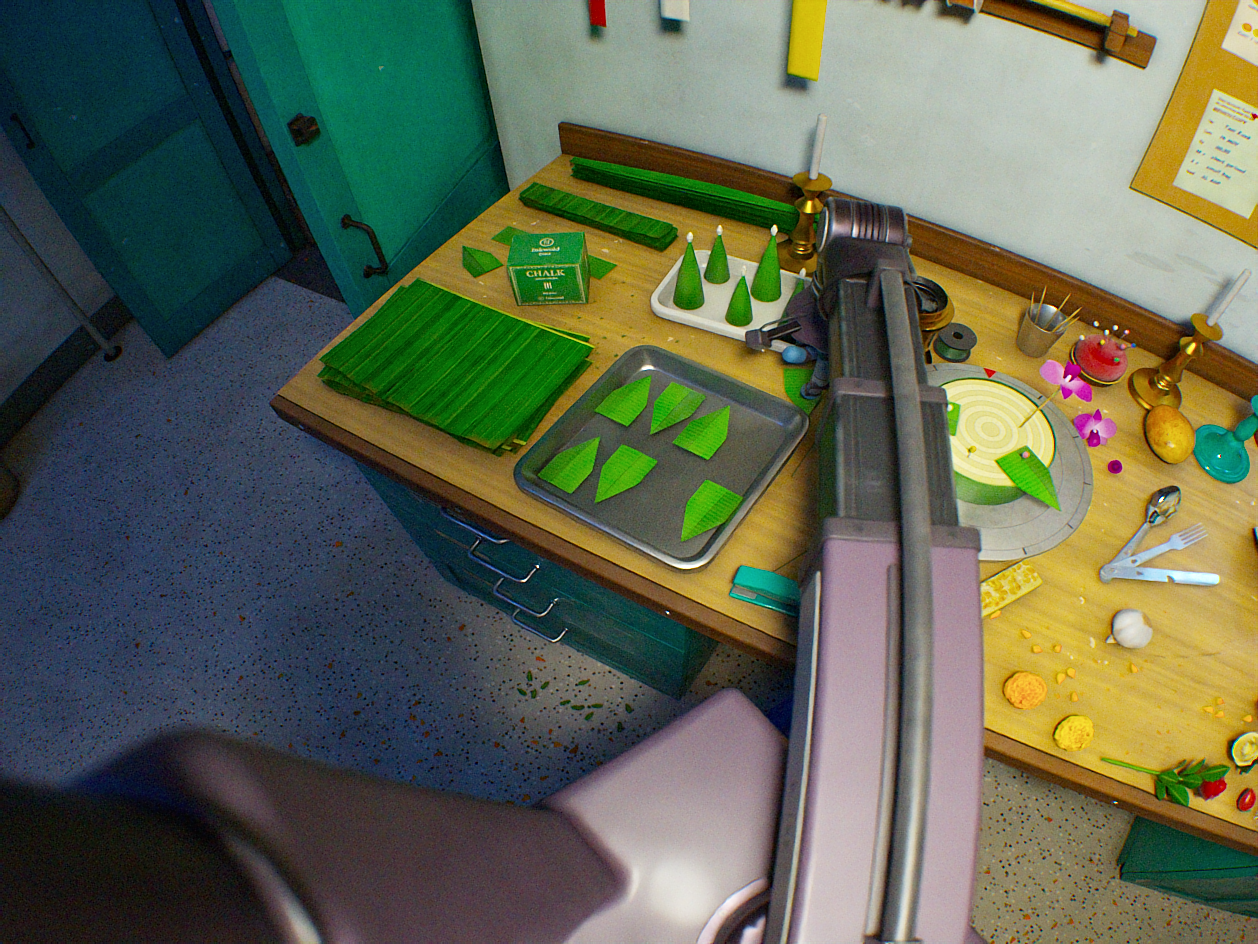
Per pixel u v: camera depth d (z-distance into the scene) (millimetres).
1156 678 643
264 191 2149
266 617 1629
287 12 670
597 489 811
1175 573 702
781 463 792
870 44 769
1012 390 736
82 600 1655
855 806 322
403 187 1054
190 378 2089
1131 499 770
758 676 1517
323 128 822
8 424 1970
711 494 794
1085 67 638
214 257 2088
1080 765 603
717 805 463
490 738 1460
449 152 1145
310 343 2135
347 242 964
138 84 1491
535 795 1388
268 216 2181
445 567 1462
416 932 106
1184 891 1010
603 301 977
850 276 551
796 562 752
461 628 1603
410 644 1586
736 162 1048
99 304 2129
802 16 682
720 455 829
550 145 1213
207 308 2174
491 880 178
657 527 782
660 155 1097
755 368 900
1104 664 660
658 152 1094
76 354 2129
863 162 938
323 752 1441
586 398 853
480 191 1296
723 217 1074
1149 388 844
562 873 280
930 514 422
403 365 896
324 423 883
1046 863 1215
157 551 1739
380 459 848
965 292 970
